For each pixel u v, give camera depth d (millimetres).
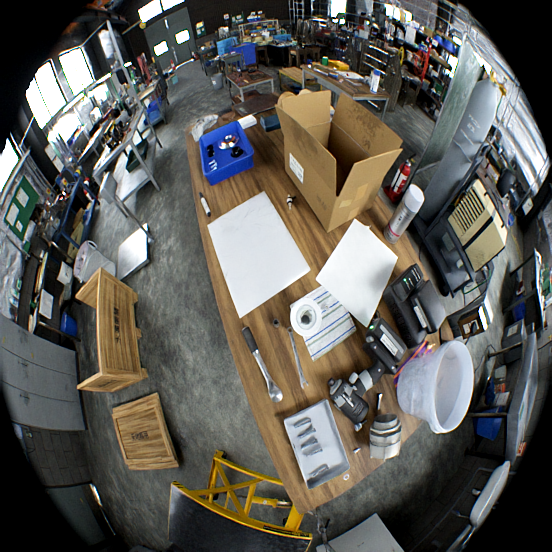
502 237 512
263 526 431
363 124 512
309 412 441
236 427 1113
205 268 1565
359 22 3753
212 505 475
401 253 579
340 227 632
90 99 2032
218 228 671
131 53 4189
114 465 871
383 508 708
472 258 866
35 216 720
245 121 947
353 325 512
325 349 498
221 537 382
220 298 575
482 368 913
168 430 1094
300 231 637
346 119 568
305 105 550
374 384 408
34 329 593
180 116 2926
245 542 376
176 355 1317
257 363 500
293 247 617
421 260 1425
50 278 1222
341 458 381
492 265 1271
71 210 1822
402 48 2029
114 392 1186
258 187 727
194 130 871
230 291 581
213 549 340
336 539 624
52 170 1096
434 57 1430
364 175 437
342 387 407
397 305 463
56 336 1154
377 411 416
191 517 419
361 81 1248
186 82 4261
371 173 446
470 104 400
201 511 440
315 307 478
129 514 624
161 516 730
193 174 809
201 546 340
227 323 546
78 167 1849
